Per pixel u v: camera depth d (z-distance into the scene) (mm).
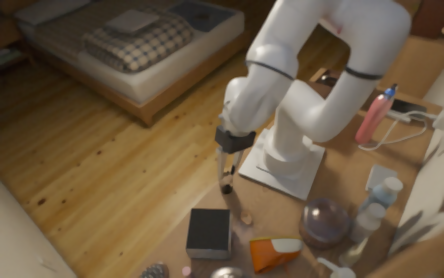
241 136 571
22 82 2616
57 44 2225
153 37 1858
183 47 2023
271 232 655
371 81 429
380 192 579
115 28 1871
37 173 1827
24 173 1836
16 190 1744
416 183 701
